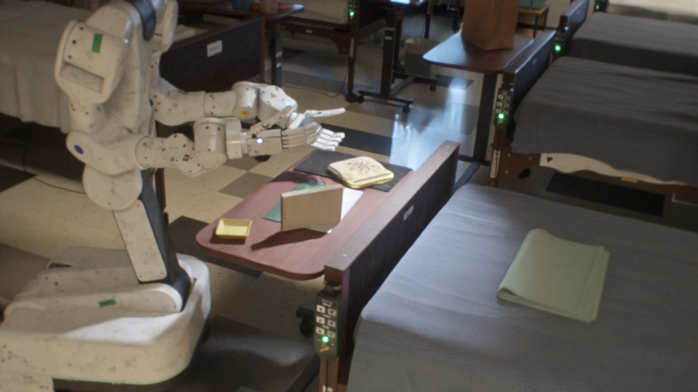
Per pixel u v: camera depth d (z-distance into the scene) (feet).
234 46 12.032
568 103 10.213
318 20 16.773
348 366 6.215
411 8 27.166
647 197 13.257
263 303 9.648
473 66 10.790
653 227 7.271
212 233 6.451
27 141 14.103
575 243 6.824
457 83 18.979
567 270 6.365
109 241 10.879
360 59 20.568
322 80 18.611
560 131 10.039
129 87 6.412
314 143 7.544
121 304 7.266
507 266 6.470
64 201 11.952
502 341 5.490
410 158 14.322
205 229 6.510
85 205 11.864
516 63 10.468
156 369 6.982
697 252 6.868
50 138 14.295
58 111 11.323
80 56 5.581
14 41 11.830
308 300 9.763
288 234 6.506
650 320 5.829
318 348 5.828
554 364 5.238
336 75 19.065
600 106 10.149
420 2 15.671
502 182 13.522
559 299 5.948
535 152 10.302
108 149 6.089
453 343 5.446
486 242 6.851
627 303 6.038
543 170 14.126
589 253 6.651
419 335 5.527
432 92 18.185
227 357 8.619
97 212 11.671
